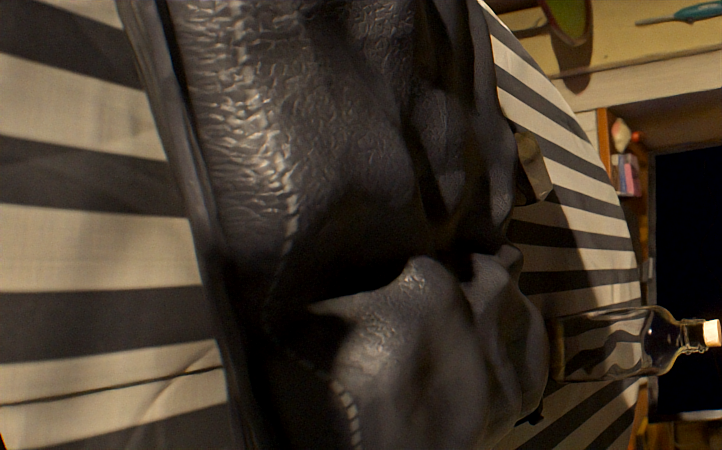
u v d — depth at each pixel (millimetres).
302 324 122
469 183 177
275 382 116
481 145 184
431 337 140
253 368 114
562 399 297
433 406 137
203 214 108
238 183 110
